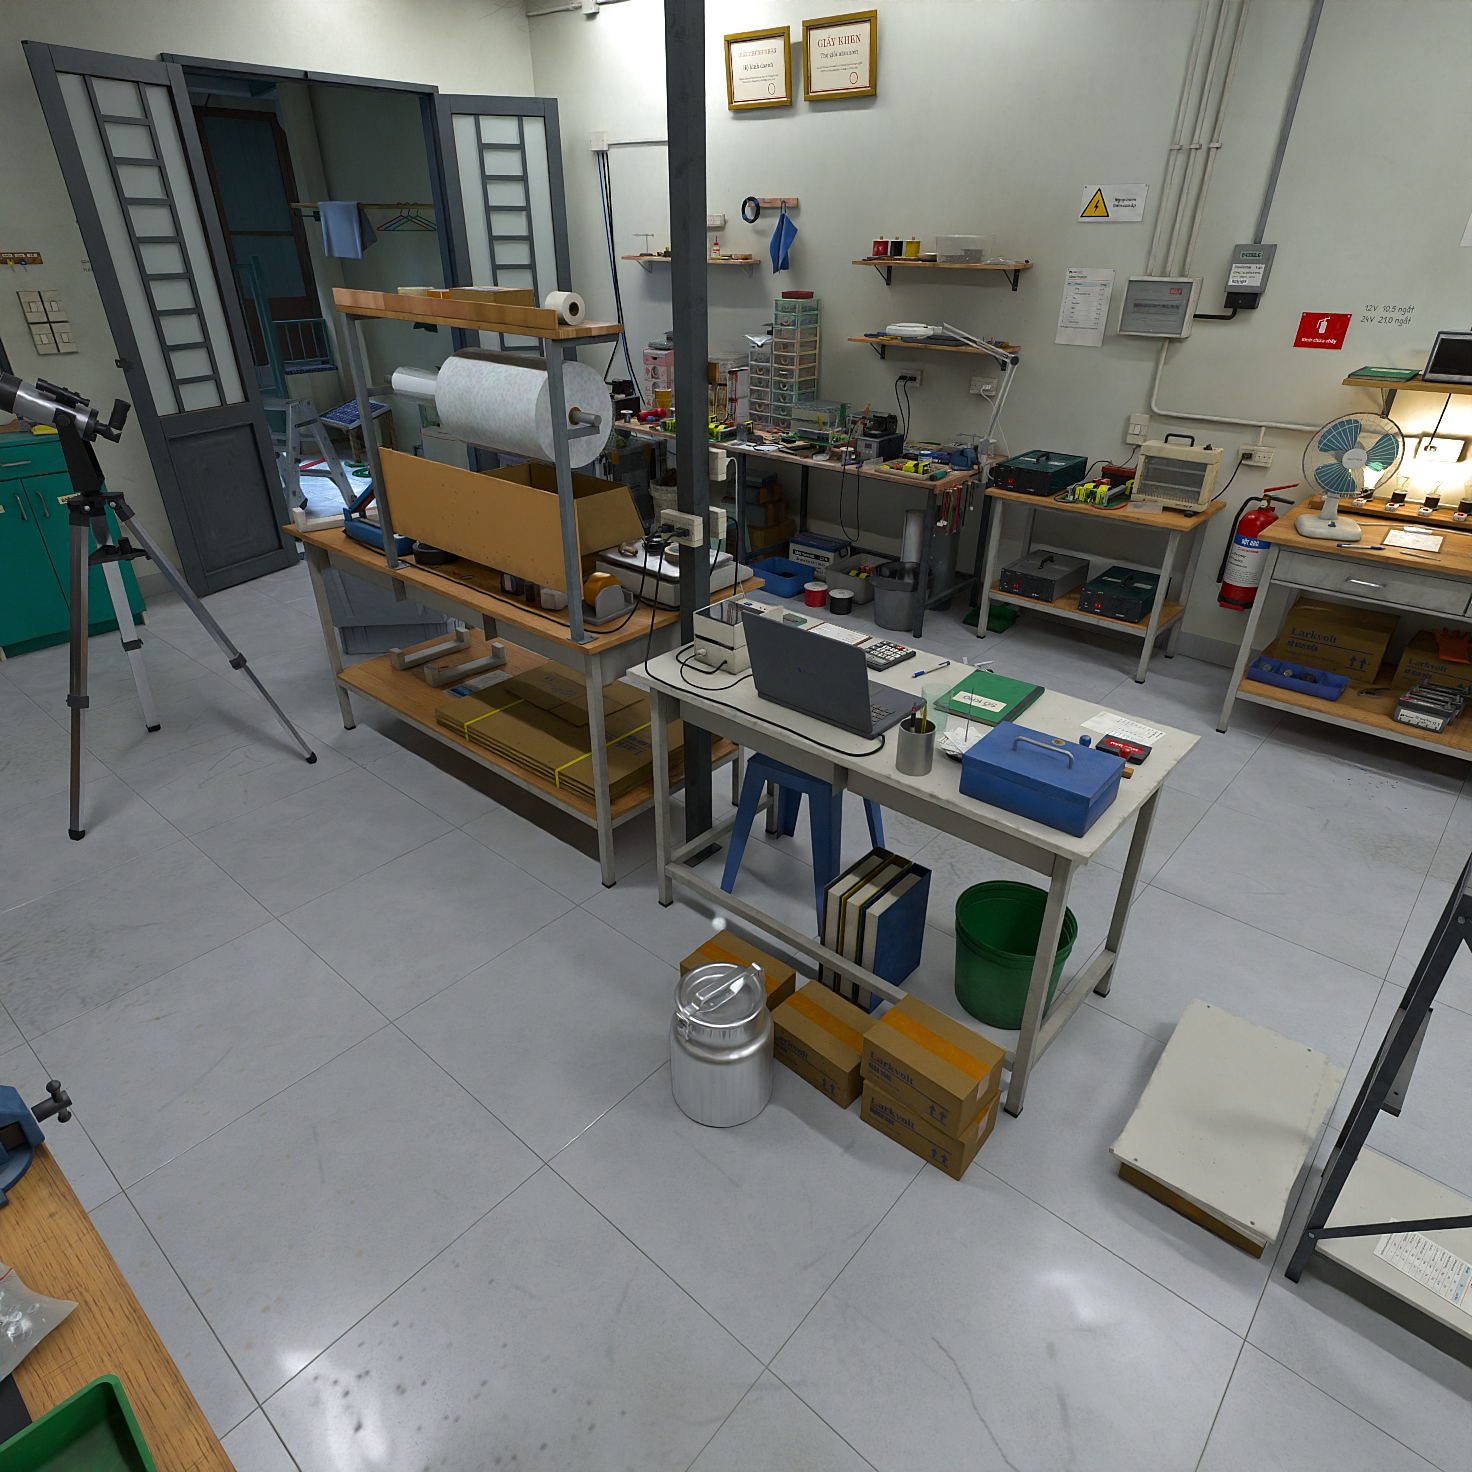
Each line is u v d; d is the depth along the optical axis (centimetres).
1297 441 371.1
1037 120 390.9
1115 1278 178.1
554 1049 225.8
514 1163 198.9
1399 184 325.8
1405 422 347.3
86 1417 79.2
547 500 229.7
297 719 373.8
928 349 457.2
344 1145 202.9
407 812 315.6
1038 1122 208.1
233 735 362.3
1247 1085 205.1
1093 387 413.4
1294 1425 157.5
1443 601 304.2
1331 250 343.6
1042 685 402.0
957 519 419.3
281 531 524.4
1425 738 321.1
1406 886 282.0
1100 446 420.4
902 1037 197.7
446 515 262.1
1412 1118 210.2
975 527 474.7
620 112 527.3
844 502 521.8
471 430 236.2
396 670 357.4
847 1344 167.5
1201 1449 154.3
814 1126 206.9
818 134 455.3
